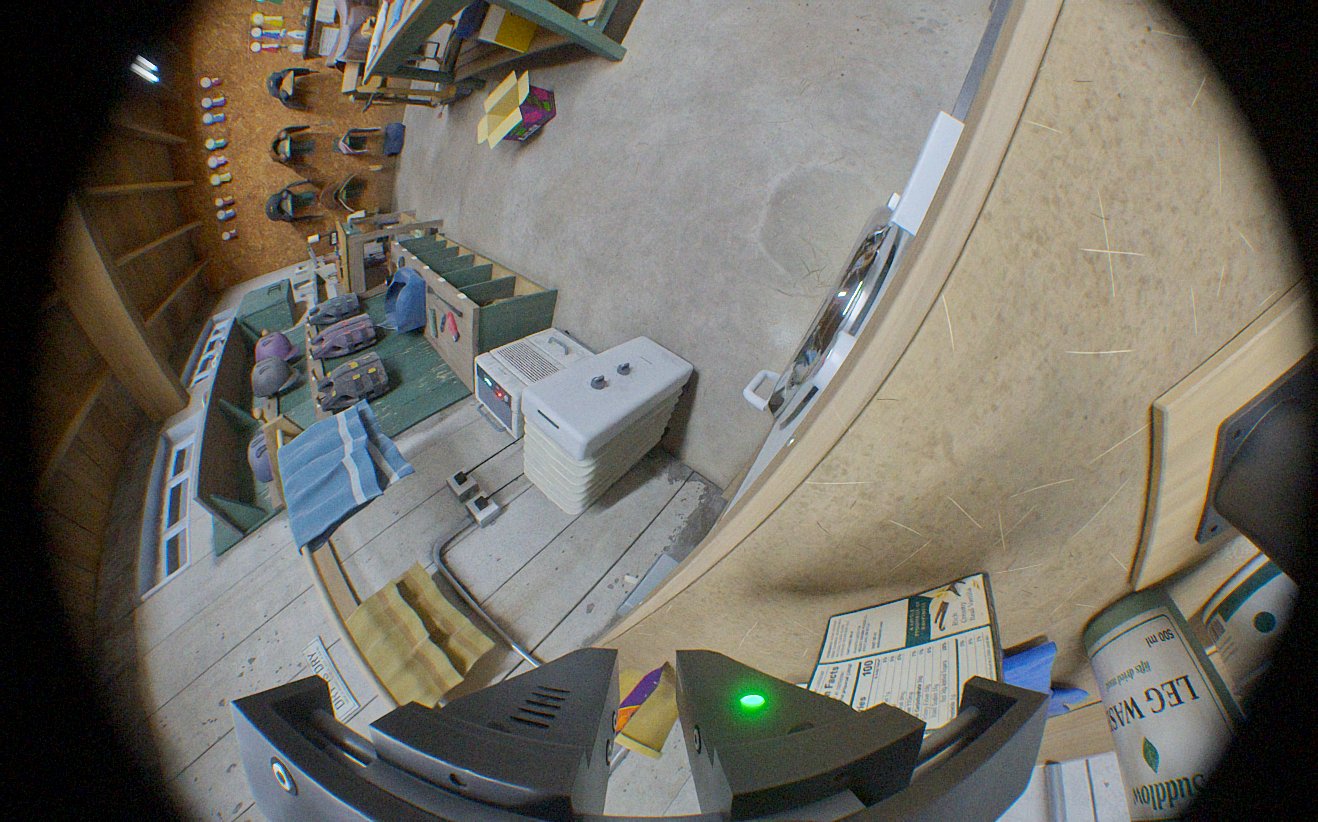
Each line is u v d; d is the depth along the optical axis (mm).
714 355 1124
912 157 473
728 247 919
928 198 129
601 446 825
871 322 109
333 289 1316
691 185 860
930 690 64
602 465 881
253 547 277
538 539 906
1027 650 79
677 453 1413
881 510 118
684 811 334
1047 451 62
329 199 1147
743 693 56
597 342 1362
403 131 1419
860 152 552
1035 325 53
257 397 531
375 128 1056
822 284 830
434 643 423
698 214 906
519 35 443
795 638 191
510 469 1055
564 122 894
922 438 97
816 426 120
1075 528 54
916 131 416
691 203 895
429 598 525
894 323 87
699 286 1032
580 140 920
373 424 570
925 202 132
